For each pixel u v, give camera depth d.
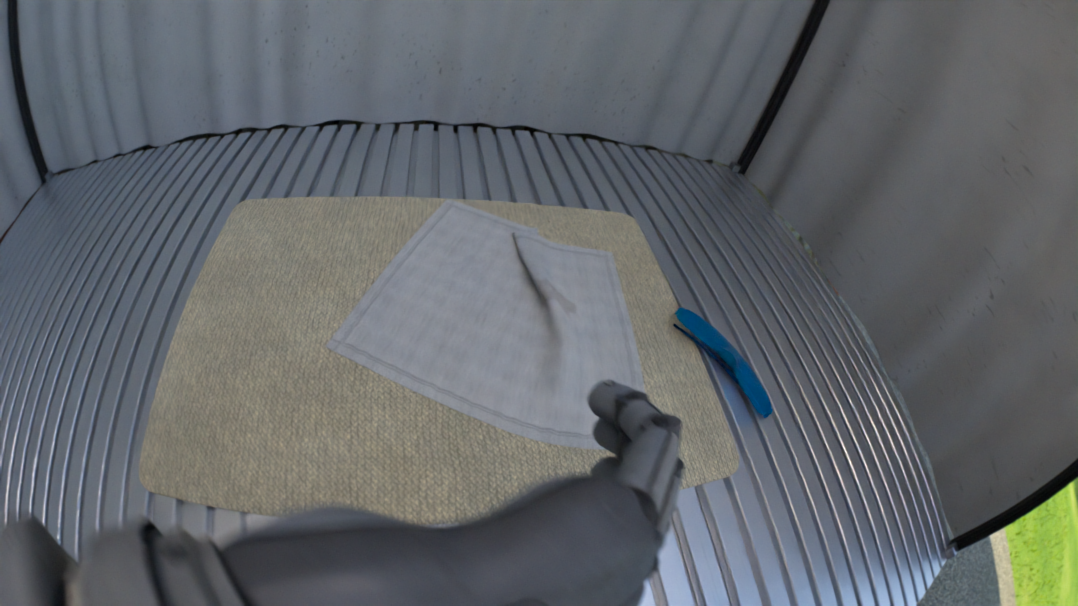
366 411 0.279
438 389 0.305
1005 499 0.197
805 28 0.508
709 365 0.391
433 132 0.581
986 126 0.240
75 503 0.123
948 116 0.300
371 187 0.457
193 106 0.433
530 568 0.056
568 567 0.058
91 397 0.187
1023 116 0.167
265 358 0.280
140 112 0.383
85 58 0.224
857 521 0.288
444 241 0.415
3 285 0.163
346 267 0.364
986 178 0.266
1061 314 0.151
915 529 0.282
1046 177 0.153
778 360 0.419
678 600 0.229
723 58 0.587
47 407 0.150
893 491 0.319
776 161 0.695
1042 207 0.171
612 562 0.062
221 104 0.448
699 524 0.274
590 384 0.340
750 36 0.542
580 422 0.314
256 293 0.317
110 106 0.327
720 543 0.266
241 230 0.361
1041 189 0.166
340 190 0.442
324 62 0.471
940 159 0.338
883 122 0.435
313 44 0.435
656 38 0.547
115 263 0.280
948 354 0.357
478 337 0.346
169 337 0.260
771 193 0.720
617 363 0.361
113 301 0.253
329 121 0.598
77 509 0.122
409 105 0.568
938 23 0.253
